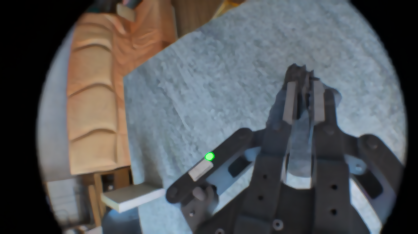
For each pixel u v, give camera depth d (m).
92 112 1.501
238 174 0.098
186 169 0.711
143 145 0.856
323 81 0.450
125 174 1.721
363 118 0.402
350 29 0.402
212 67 0.634
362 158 0.064
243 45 0.568
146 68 0.836
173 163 0.749
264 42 0.531
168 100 0.756
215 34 0.624
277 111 0.099
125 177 1.714
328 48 0.438
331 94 0.092
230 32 0.592
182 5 1.873
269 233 0.053
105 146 1.537
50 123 1.472
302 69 0.101
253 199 0.062
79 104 1.450
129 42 1.786
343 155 0.065
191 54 0.684
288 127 0.083
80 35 1.492
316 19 0.447
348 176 0.055
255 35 0.545
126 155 1.674
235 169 0.101
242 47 0.570
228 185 0.098
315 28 0.451
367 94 0.394
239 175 0.099
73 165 1.357
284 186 0.068
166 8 1.654
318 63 0.454
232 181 0.098
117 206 0.581
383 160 0.057
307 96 0.100
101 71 1.598
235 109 0.590
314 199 0.059
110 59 1.682
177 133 0.732
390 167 0.054
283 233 0.057
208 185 0.085
